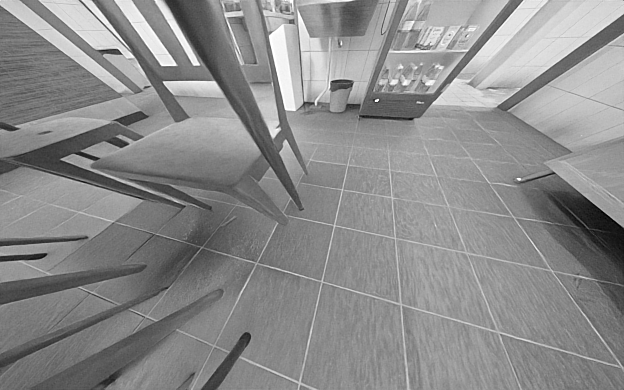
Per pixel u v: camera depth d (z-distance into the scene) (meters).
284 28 0.897
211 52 0.095
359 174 0.802
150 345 0.261
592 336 0.365
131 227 0.622
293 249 0.536
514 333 0.373
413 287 0.446
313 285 0.458
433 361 0.346
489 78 1.666
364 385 0.326
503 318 0.393
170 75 0.347
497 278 0.455
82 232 0.612
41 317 0.425
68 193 0.775
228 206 0.680
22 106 0.906
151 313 0.423
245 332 0.390
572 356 0.345
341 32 0.939
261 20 0.229
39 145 0.334
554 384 0.319
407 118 1.276
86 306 0.440
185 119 0.435
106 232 0.608
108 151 1.055
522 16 1.772
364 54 1.152
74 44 1.619
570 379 0.323
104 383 0.333
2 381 0.346
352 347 0.366
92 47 1.722
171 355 0.366
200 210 0.670
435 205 0.648
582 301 0.411
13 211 0.702
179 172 0.266
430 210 0.631
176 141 0.352
